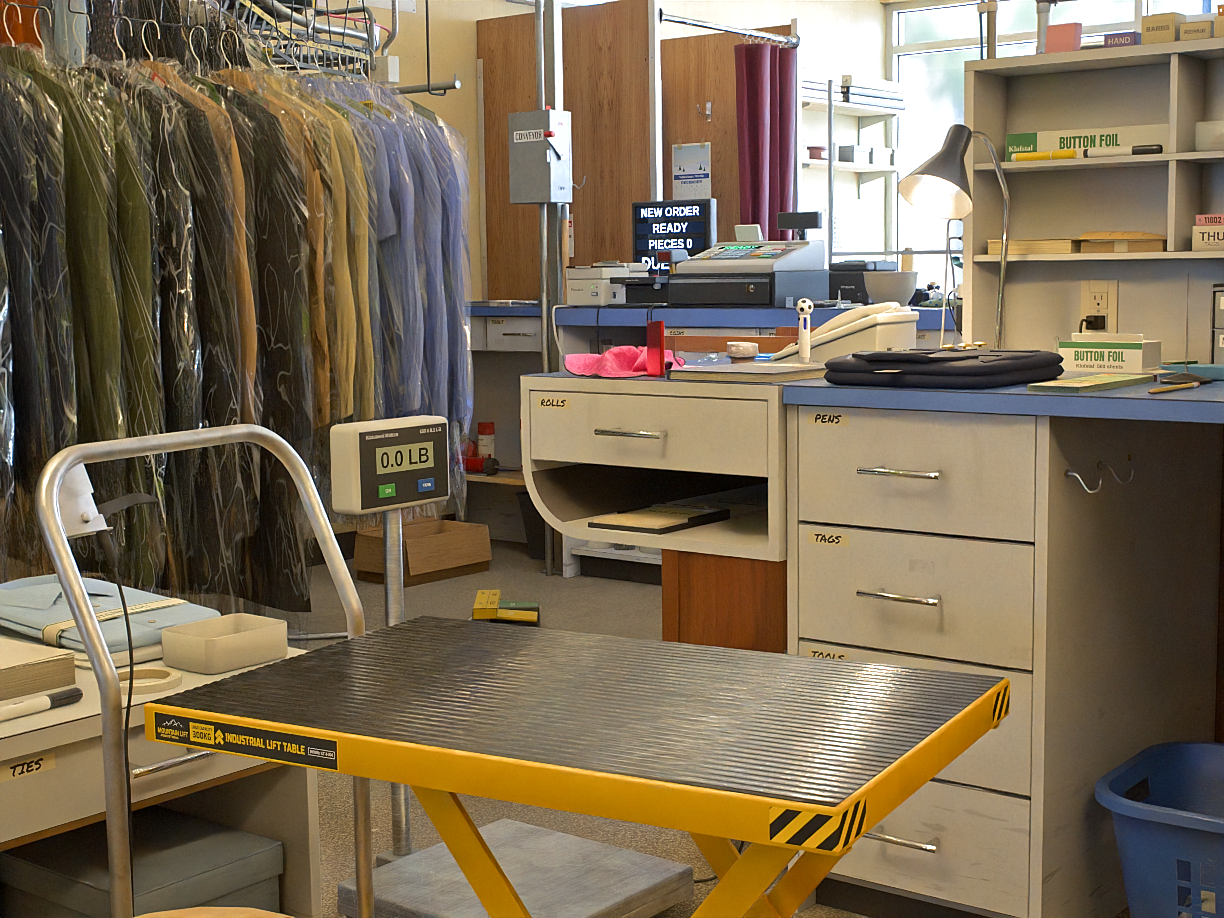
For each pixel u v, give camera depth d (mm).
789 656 1759
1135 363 2776
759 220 6541
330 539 2012
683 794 1324
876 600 2569
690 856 2990
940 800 2533
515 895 1479
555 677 1683
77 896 2213
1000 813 2473
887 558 2550
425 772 1447
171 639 2232
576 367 3005
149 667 2198
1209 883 2673
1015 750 2448
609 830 3136
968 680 1643
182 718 1582
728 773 1351
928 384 2483
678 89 7120
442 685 1655
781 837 1285
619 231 6193
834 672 1684
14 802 1960
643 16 6030
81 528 1711
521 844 2830
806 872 1735
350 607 2002
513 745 1443
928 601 2464
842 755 1396
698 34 7690
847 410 2568
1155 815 2374
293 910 2364
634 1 6049
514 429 6460
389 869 2719
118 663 2239
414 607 5262
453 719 1527
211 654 2191
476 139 6579
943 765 1480
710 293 5255
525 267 6494
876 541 2559
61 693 2046
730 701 1577
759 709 1547
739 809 1301
